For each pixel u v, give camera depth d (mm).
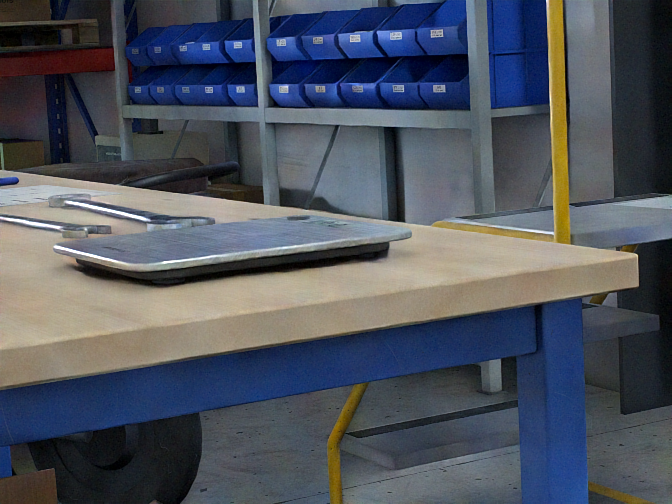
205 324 906
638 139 3858
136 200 1649
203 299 965
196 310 926
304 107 4996
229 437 3894
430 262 1074
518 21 4293
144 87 6056
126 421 924
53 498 1783
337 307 949
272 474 3535
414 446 2855
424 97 4379
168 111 5832
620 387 3914
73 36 6885
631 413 3922
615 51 3797
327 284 1000
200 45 5556
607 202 2677
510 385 4309
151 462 3046
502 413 3070
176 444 2999
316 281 1015
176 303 955
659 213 2486
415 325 1021
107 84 7666
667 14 3870
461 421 3023
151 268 1013
